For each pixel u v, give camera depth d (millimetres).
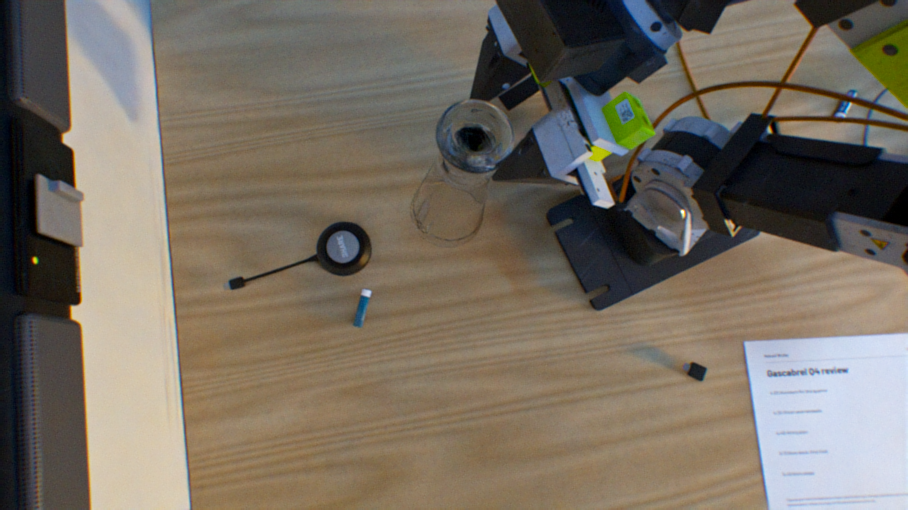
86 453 345
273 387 661
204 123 724
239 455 646
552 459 644
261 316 676
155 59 741
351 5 755
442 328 673
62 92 383
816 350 665
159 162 709
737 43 741
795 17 748
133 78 677
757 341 667
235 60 740
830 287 679
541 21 325
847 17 290
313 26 749
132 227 615
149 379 597
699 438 647
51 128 371
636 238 641
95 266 534
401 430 651
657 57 377
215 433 651
